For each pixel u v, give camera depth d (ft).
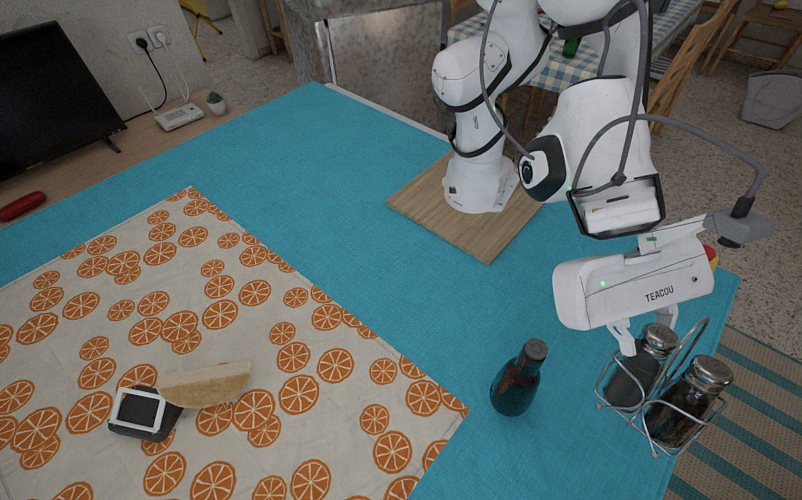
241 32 10.489
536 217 3.130
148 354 2.366
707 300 2.607
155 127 5.797
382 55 5.931
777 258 6.207
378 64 6.006
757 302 5.668
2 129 4.512
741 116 8.860
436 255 2.874
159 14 5.619
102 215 3.166
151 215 3.159
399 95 6.558
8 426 2.096
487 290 2.667
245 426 2.091
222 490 1.898
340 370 2.294
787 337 5.299
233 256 2.872
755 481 4.173
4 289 2.685
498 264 2.816
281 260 2.845
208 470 1.955
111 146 5.420
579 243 2.945
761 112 8.585
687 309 2.562
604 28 1.352
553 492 1.889
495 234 2.939
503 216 3.065
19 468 1.964
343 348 2.386
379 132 3.939
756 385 4.854
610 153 1.327
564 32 1.501
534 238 2.981
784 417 4.602
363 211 3.184
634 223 1.192
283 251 2.905
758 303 5.657
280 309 2.571
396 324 2.497
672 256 1.429
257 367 2.309
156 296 2.642
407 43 5.967
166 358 2.348
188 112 5.860
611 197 1.328
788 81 8.051
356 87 6.120
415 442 2.036
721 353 5.136
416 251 2.900
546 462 1.975
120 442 2.041
